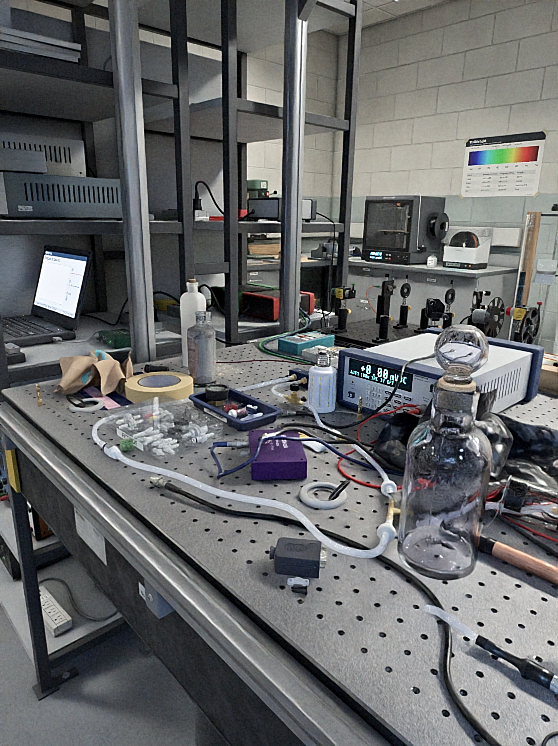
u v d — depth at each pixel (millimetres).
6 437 942
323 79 4642
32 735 1278
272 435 744
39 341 1369
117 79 1111
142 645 1540
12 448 953
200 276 2125
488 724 365
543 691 392
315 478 703
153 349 1290
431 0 3863
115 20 1070
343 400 968
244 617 474
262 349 1351
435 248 4070
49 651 1412
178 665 624
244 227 1487
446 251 3762
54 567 1745
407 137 4330
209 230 2104
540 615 467
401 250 3877
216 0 1510
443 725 364
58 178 1198
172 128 1765
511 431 750
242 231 1486
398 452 707
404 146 4366
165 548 569
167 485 657
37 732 1285
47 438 851
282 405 971
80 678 1436
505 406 950
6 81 1166
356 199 4832
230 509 614
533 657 422
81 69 1105
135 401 964
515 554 527
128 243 1211
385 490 659
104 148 1751
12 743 1257
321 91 4658
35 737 1273
